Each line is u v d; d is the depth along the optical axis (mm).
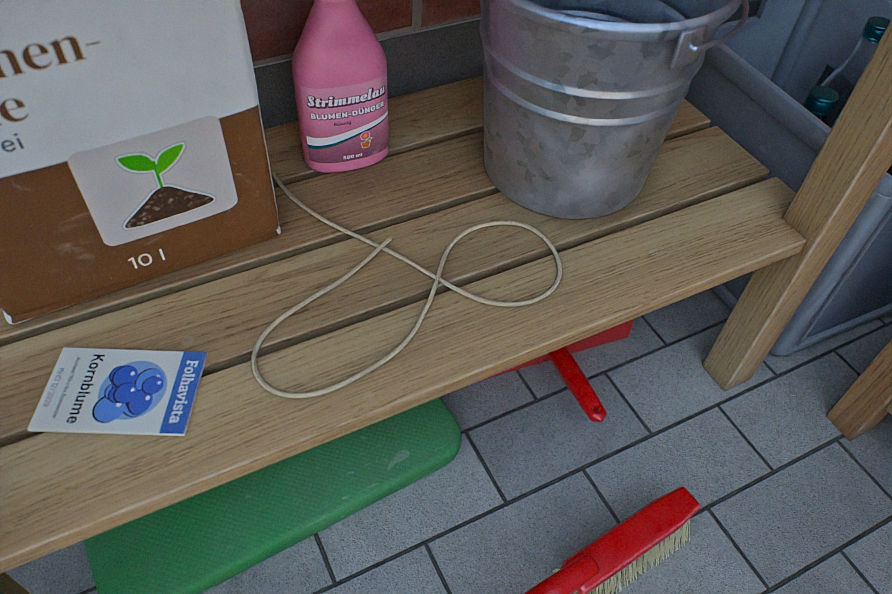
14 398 548
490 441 835
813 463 836
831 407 887
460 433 812
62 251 561
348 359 586
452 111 813
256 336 596
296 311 616
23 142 485
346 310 619
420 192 722
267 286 632
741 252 687
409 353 592
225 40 510
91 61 471
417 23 834
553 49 557
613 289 649
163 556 704
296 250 668
